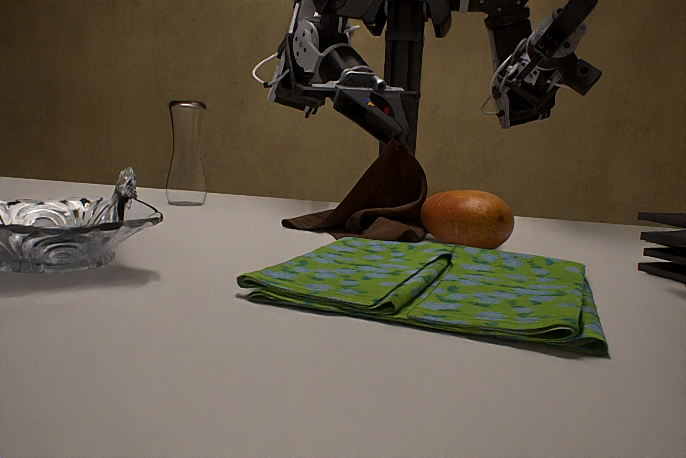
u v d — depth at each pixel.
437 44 1.838
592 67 0.792
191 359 0.263
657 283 0.477
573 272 0.438
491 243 0.537
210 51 1.960
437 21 0.953
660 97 1.753
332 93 0.679
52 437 0.191
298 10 0.977
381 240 0.570
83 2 2.010
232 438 0.197
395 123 0.654
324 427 0.208
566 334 0.299
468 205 0.538
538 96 0.904
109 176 2.079
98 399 0.220
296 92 0.657
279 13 1.906
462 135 1.862
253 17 1.921
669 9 1.718
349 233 0.629
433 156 1.885
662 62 1.740
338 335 0.307
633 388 0.259
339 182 1.947
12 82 2.093
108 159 2.071
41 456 0.180
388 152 0.652
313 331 0.311
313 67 0.728
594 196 1.821
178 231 0.594
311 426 0.208
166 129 2.021
